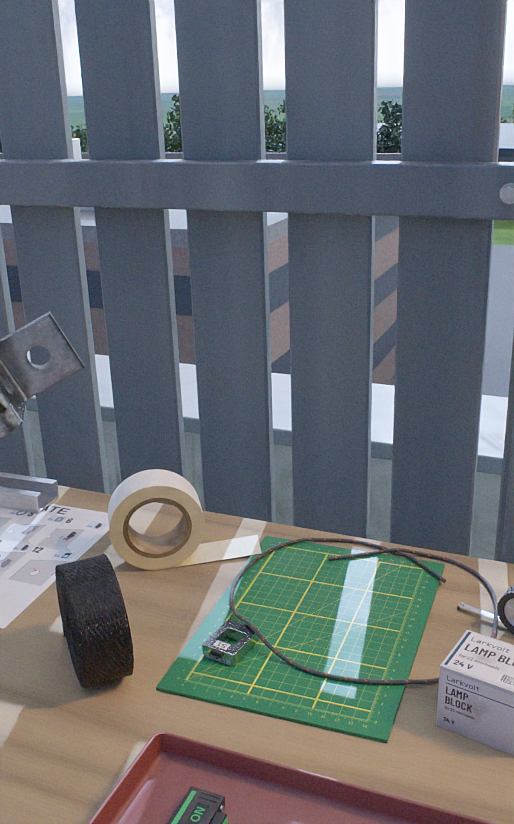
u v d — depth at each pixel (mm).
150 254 986
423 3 779
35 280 1061
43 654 691
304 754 580
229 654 662
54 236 1027
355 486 993
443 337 888
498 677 568
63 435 1136
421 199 816
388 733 592
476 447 921
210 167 886
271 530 867
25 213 1031
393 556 807
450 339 886
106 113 942
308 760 575
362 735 592
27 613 745
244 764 553
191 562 812
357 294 907
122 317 1032
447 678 582
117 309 1030
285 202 869
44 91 961
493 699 566
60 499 945
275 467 1990
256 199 880
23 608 751
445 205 809
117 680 658
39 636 713
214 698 631
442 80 798
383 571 784
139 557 795
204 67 881
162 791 548
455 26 776
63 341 516
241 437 1029
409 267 875
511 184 778
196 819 514
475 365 886
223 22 856
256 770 551
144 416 1073
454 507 954
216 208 901
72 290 1046
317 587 763
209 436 1046
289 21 831
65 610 653
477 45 775
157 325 1017
